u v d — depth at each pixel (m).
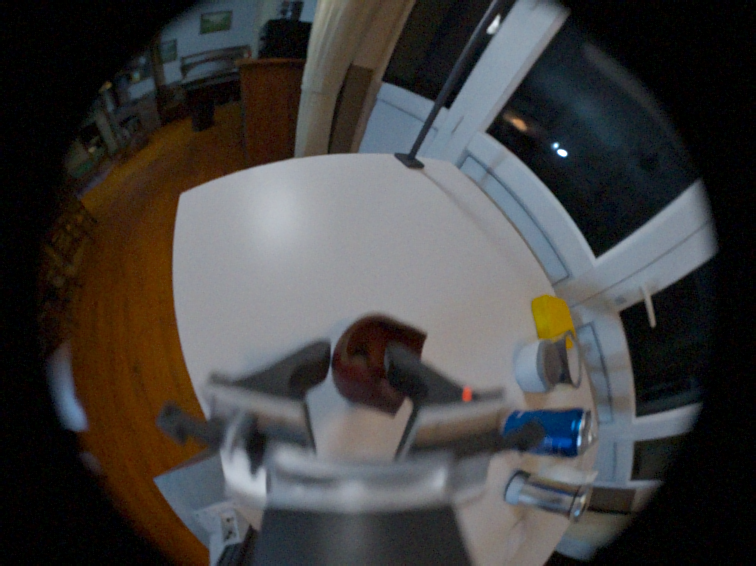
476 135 0.460
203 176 1.017
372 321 0.157
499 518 0.108
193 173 0.994
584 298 0.377
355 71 0.532
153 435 0.305
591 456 0.200
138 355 0.431
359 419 0.149
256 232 0.194
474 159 0.536
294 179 0.252
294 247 0.202
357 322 0.133
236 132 1.435
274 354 0.151
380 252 0.237
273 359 0.149
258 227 0.198
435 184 0.378
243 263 0.174
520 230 0.528
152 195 0.756
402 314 0.209
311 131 0.747
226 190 0.205
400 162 0.379
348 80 0.575
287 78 0.564
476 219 0.369
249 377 0.066
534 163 4.233
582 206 3.469
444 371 0.195
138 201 0.672
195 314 0.134
